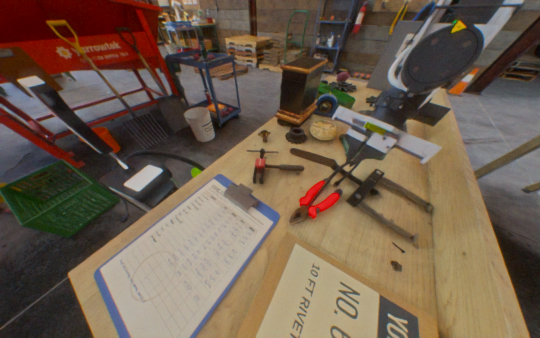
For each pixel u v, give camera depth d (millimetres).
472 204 268
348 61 3896
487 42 163
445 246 275
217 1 4845
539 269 1009
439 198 346
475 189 288
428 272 270
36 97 410
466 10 181
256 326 198
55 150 1478
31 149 1875
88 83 3536
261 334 193
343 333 193
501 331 167
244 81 3625
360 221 335
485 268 207
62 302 898
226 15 4962
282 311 207
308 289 223
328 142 533
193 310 233
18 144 1945
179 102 2084
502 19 157
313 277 233
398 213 348
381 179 396
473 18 148
